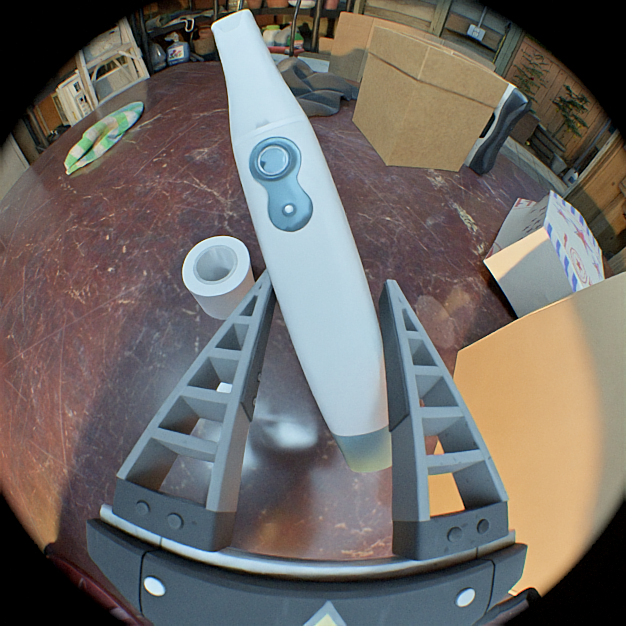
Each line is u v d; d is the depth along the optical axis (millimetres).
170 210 272
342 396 109
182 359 215
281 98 69
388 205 302
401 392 78
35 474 133
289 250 87
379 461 128
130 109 381
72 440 167
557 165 1988
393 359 91
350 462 132
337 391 108
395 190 315
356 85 475
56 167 316
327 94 372
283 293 95
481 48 714
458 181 349
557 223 199
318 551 165
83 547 116
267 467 191
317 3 622
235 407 68
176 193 283
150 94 436
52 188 288
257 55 63
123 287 232
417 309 254
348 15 581
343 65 861
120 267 240
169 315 227
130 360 207
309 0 606
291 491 185
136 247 250
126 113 334
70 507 134
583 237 225
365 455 126
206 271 215
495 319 261
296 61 355
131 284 234
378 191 310
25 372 177
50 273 227
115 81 709
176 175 296
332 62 886
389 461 130
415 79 197
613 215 818
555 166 2030
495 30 505
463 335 249
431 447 206
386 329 104
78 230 254
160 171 299
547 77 1300
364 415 113
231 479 61
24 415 157
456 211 317
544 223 171
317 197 80
